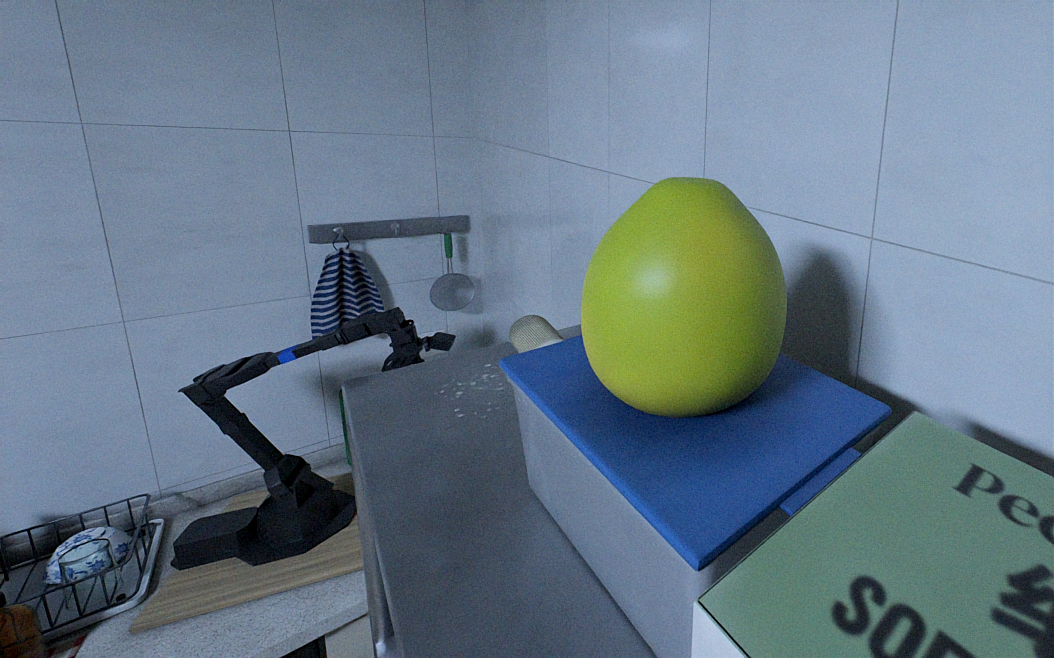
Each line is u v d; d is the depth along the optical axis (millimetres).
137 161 1057
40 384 1020
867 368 514
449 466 428
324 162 1275
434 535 359
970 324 430
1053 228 376
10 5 918
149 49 1041
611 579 336
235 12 1118
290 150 1225
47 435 1038
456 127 1474
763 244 332
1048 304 383
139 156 1058
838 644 174
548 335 593
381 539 352
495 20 1254
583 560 348
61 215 1001
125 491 1132
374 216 1371
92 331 1056
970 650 175
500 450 453
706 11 648
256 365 1042
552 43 1013
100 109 1011
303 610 991
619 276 292
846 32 494
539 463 441
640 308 286
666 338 285
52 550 1062
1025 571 210
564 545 359
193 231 1134
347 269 1312
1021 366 402
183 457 1189
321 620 976
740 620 179
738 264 305
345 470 1369
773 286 327
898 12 451
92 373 1066
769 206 597
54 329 1020
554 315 1151
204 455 1215
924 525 231
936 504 245
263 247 1222
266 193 1208
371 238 1375
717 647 177
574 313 1064
